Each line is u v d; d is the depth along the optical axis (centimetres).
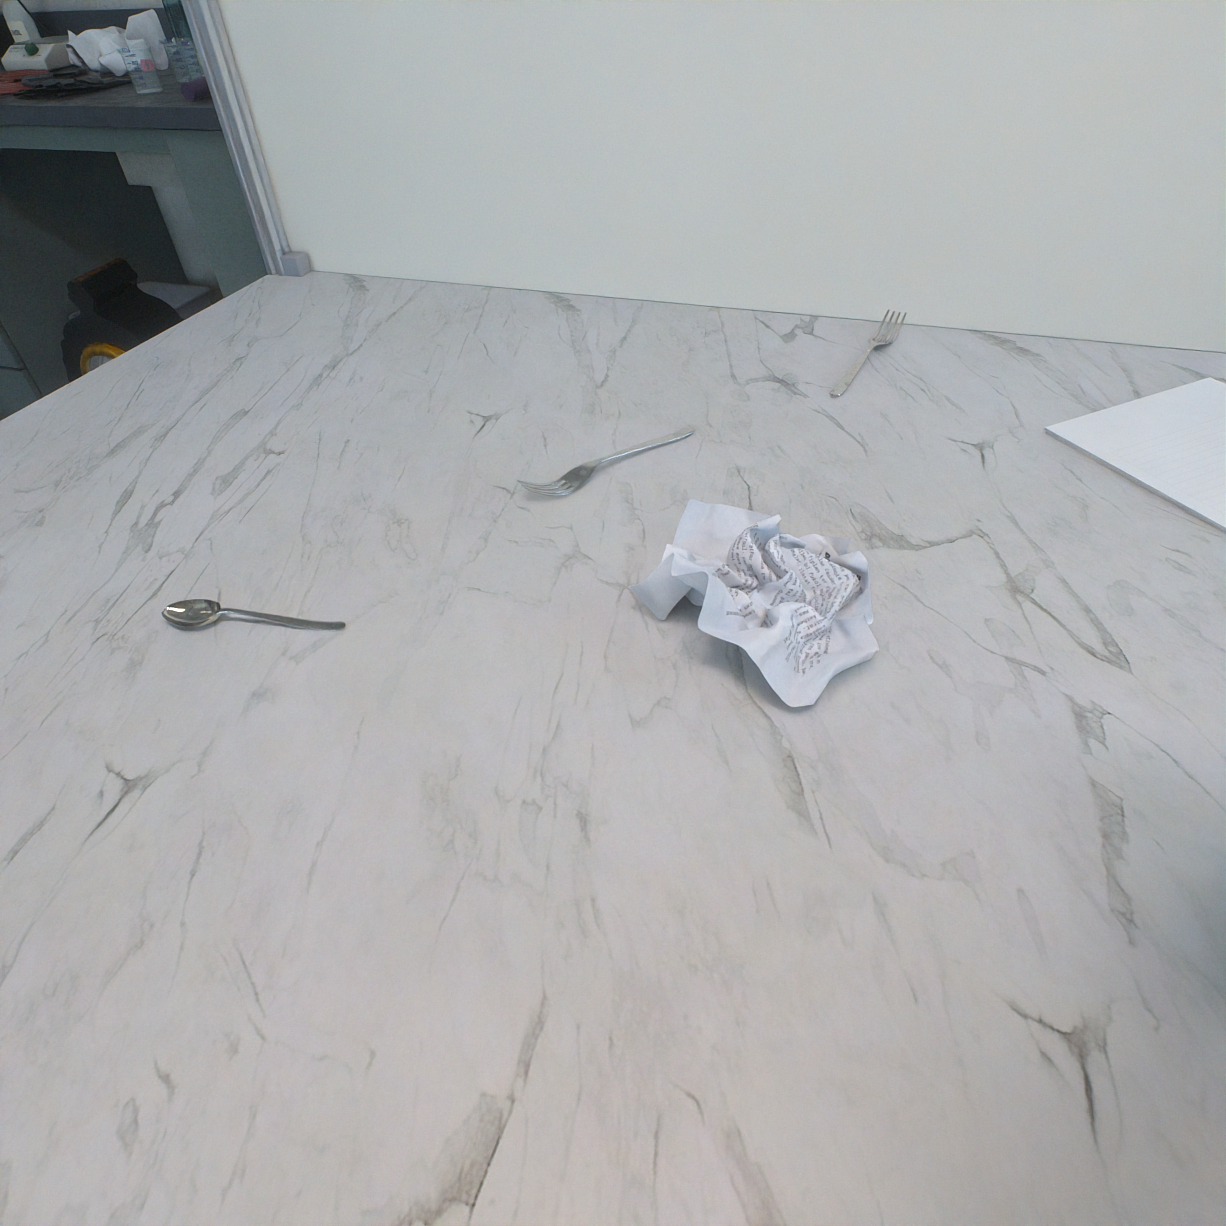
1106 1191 30.1
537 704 49.9
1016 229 80.6
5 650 56.2
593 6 81.1
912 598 55.5
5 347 188.1
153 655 55.0
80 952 39.1
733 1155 31.5
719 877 40.4
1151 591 54.9
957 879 39.7
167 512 68.6
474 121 92.9
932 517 62.5
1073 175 76.1
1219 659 49.9
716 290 95.7
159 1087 34.4
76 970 38.5
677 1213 30.2
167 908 40.7
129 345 151.4
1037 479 65.8
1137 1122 31.7
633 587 53.7
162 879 41.9
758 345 88.1
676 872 40.8
